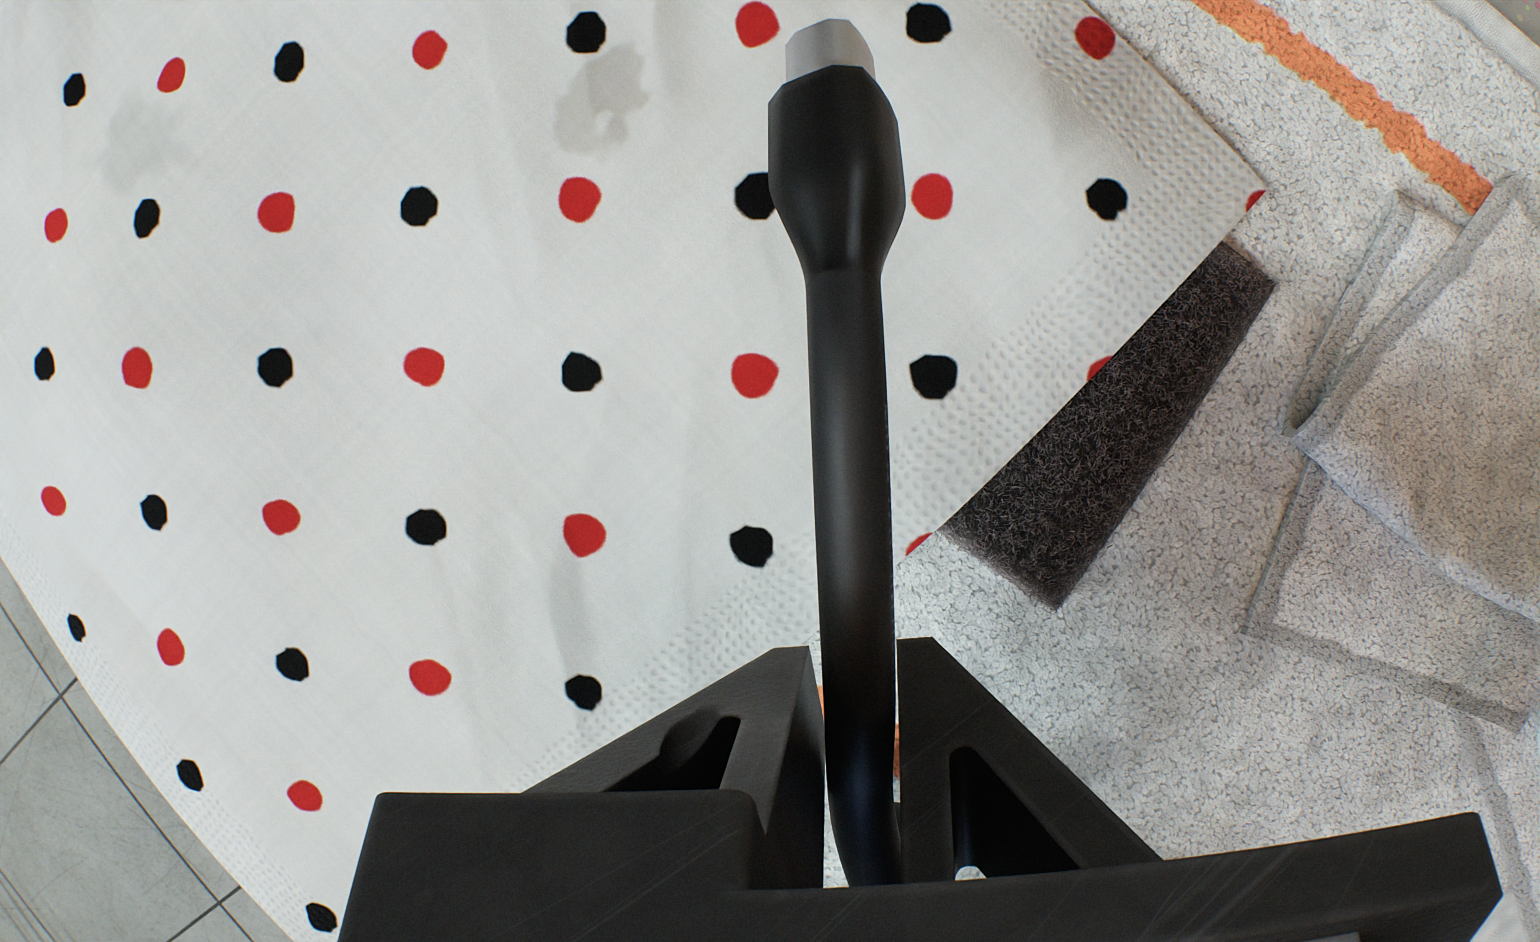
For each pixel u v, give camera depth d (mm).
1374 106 212
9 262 236
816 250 119
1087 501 221
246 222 224
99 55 228
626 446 228
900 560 224
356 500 237
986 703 121
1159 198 210
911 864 107
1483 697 209
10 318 237
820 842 127
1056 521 222
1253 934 70
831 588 117
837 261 118
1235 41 213
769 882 91
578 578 236
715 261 217
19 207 235
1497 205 205
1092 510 221
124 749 1258
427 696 242
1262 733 232
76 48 229
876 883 137
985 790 119
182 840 1269
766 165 214
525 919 80
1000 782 113
